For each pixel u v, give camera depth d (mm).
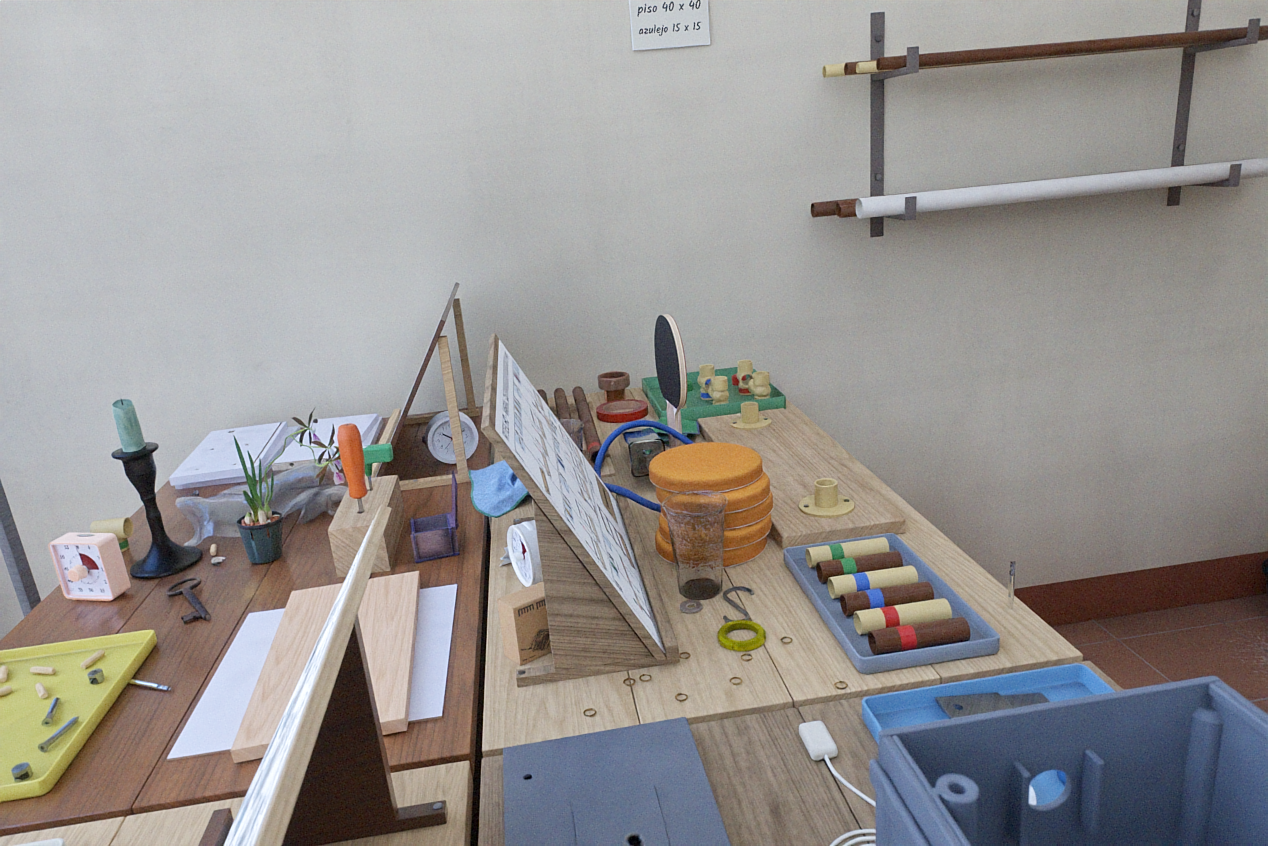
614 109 1802
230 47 1672
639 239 1888
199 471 1570
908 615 924
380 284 1841
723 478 1084
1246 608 2349
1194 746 398
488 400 881
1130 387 2163
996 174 1954
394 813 714
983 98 1900
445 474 1533
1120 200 2013
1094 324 2098
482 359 1918
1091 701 386
